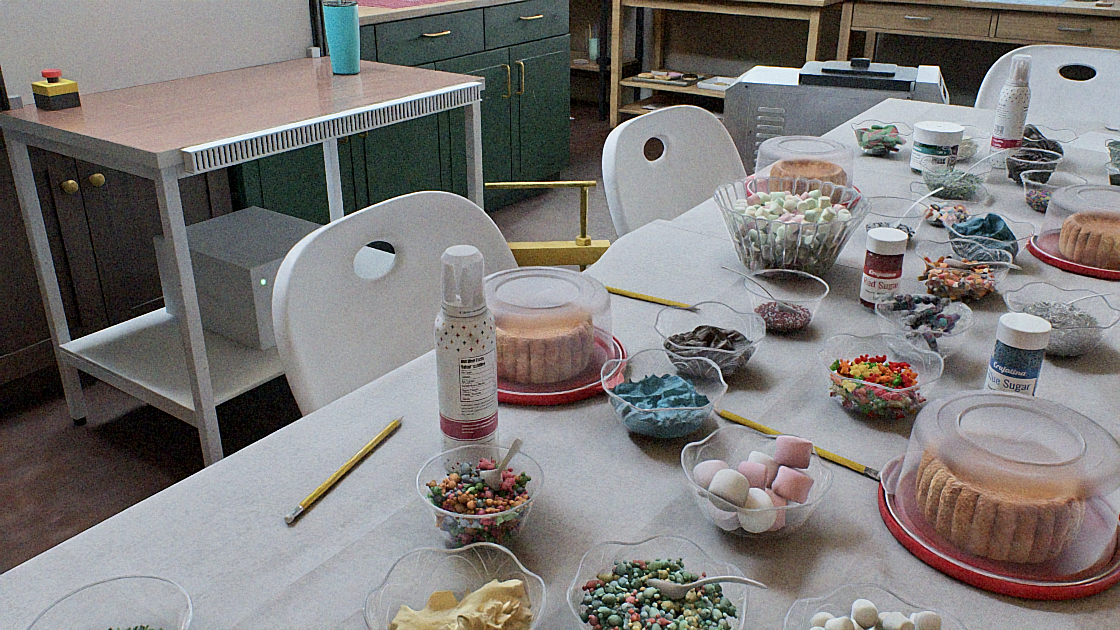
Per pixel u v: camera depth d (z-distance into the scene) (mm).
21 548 1948
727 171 1979
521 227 3795
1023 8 4000
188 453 2277
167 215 1819
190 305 1903
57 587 740
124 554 777
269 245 2327
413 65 3309
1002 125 1822
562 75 4076
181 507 836
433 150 3497
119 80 2300
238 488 863
